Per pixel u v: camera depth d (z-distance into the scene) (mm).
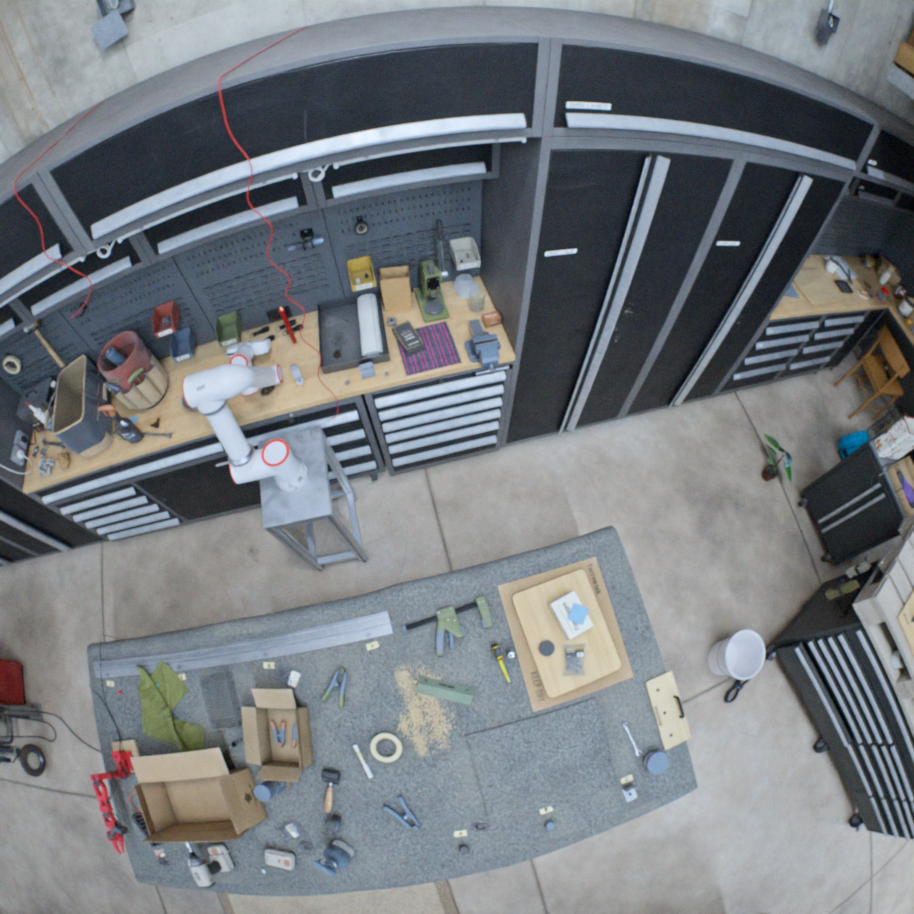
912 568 1278
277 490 1880
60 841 1595
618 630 1601
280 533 1905
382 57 778
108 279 1360
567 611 1576
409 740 1457
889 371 2559
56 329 1616
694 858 1664
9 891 1195
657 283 1739
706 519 2592
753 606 2326
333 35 842
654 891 1597
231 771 1311
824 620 1733
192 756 1245
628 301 1816
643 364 2312
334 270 1949
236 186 984
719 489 2674
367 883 1185
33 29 538
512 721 1478
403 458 2578
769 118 992
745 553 2477
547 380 2241
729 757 1934
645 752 1384
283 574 2537
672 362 2361
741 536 2527
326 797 1332
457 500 2710
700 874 1603
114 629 2358
